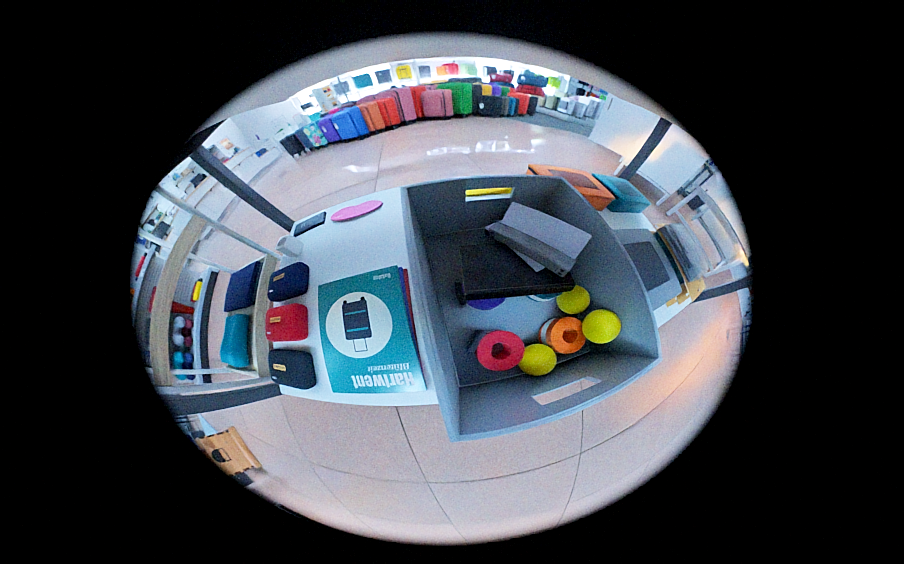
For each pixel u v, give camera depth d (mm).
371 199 460
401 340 288
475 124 1186
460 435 108
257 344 331
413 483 267
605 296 206
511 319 291
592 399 103
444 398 124
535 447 303
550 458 268
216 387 138
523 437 328
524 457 290
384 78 1423
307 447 326
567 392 368
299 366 254
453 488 249
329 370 275
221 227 234
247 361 325
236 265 736
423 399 264
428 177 742
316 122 972
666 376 280
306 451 315
